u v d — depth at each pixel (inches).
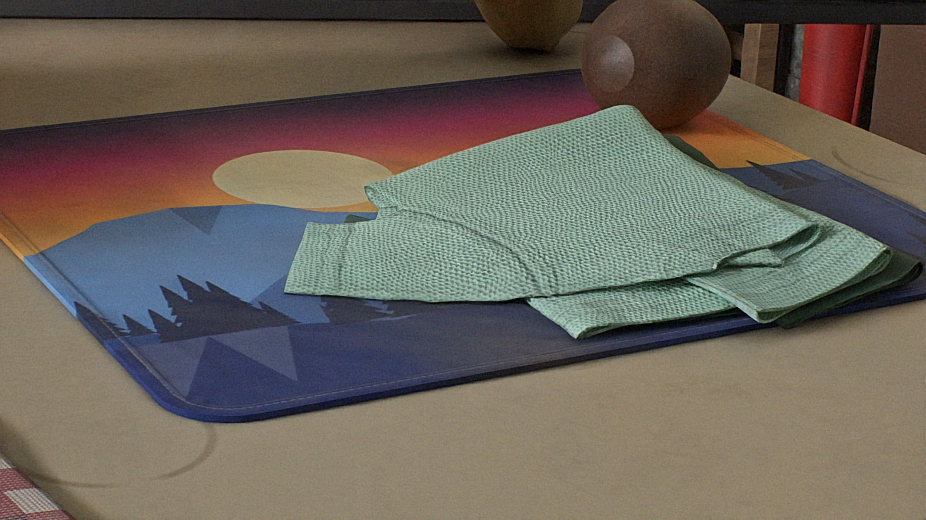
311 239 30.01
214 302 27.96
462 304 28.29
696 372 26.75
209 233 30.42
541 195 30.72
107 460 23.68
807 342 27.84
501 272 28.53
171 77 38.25
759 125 37.08
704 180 31.25
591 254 28.89
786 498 23.55
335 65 39.50
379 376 25.94
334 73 38.98
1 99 36.51
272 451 24.08
